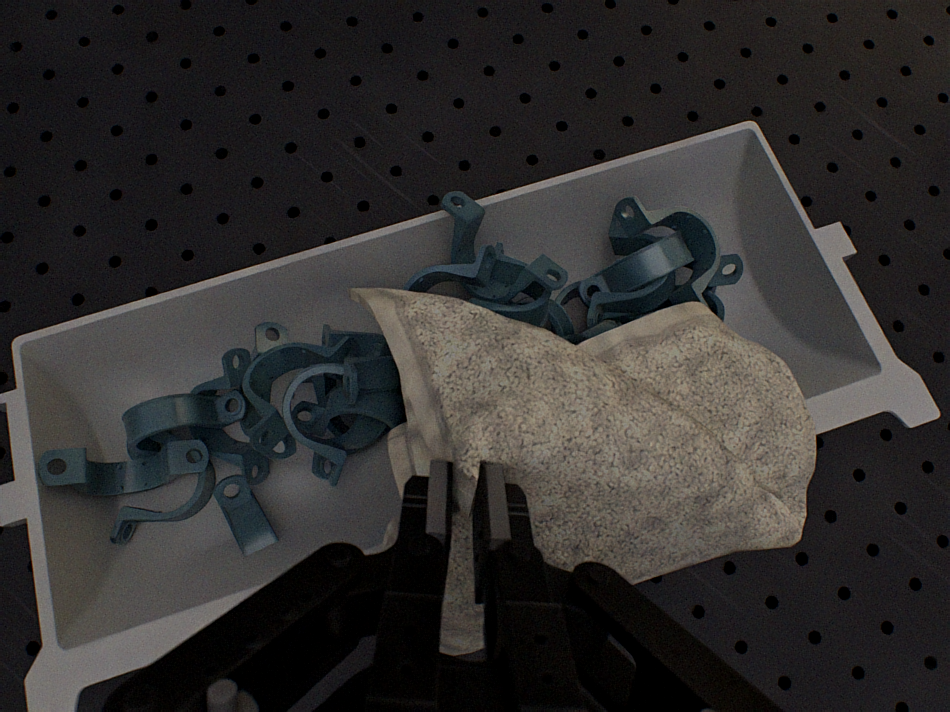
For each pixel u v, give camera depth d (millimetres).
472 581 219
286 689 133
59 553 240
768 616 297
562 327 278
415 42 344
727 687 125
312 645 146
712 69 347
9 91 331
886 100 347
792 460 232
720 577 300
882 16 357
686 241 288
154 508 289
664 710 130
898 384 249
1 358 306
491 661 126
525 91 341
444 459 199
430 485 178
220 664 116
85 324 258
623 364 228
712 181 303
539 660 119
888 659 296
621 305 275
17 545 291
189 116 331
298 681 137
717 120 342
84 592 247
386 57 341
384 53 342
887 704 292
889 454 313
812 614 298
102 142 327
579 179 277
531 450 194
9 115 328
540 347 211
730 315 316
